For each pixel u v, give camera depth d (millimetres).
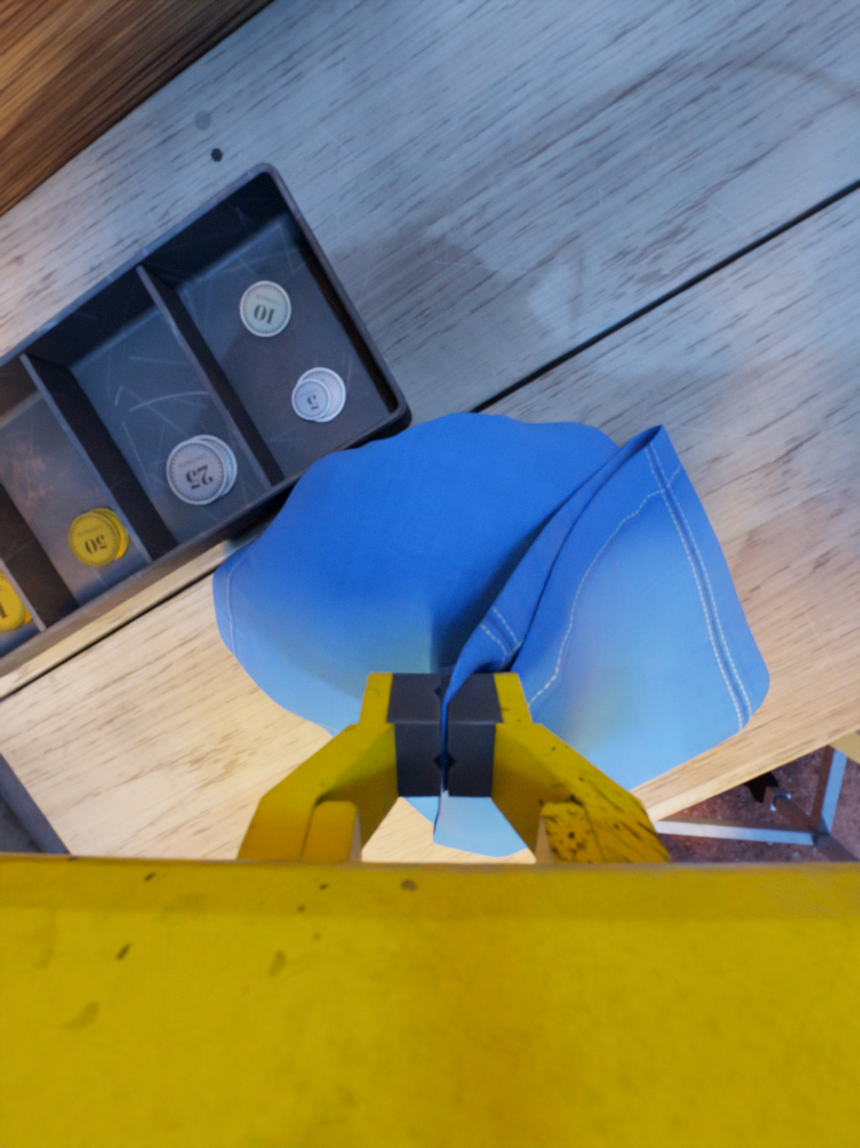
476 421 142
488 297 207
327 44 196
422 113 198
